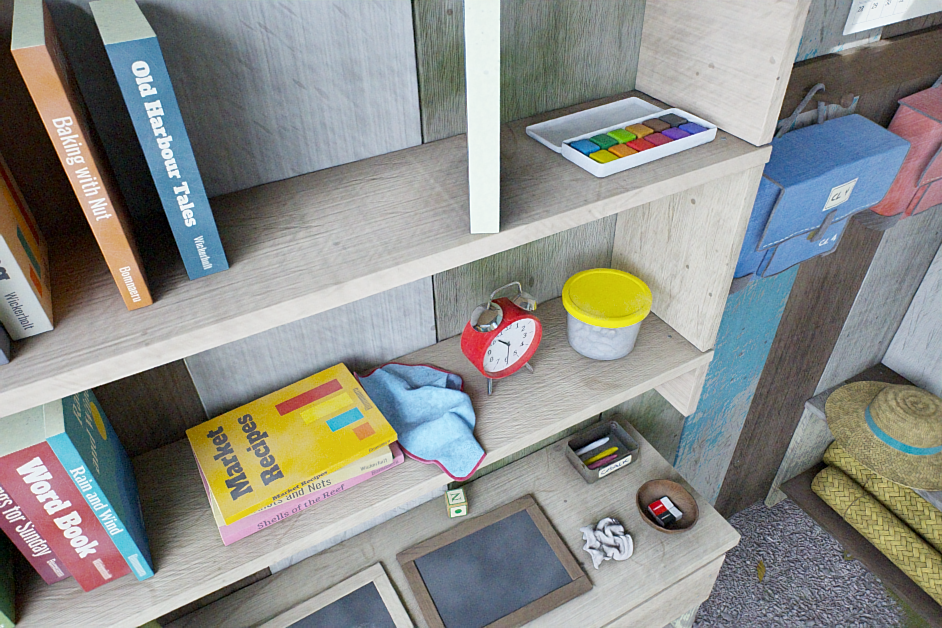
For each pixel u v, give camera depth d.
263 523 0.735
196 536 0.736
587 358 0.942
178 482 0.794
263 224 0.645
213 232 0.560
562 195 0.673
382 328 0.915
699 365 0.950
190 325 0.527
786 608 1.850
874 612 1.833
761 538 2.020
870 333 1.773
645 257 0.986
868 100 1.174
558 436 1.296
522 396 0.887
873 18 1.041
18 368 0.493
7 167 0.573
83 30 0.562
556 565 1.083
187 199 0.534
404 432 0.839
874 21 1.046
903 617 1.820
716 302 0.884
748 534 2.032
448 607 1.033
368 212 0.658
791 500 2.122
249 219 0.654
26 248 0.533
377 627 1.012
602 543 1.116
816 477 1.944
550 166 0.724
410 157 0.752
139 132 0.489
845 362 1.802
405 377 0.919
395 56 0.708
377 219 0.646
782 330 1.510
